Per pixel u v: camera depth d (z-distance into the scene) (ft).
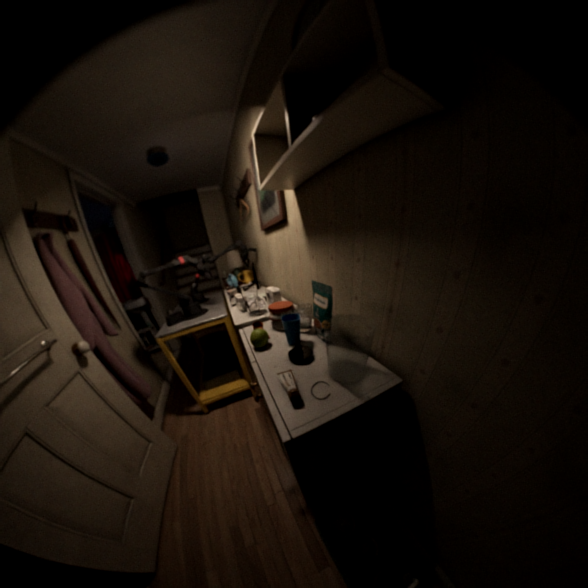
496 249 0.526
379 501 2.411
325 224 1.578
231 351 5.468
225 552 2.015
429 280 0.916
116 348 3.285
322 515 2.428
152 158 2.622
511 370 0.627
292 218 2.099
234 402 4.723
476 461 0.895
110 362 2.666
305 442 1.145
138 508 1.968
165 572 1.640
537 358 0.496
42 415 1.049
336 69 0.454
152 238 7.081
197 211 10.509
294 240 2.292
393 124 0.542
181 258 3.003
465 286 0.735
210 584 1.607
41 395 1.083
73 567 0.690
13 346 0.801
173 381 5.810
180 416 4.437
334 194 1.287
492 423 0.768
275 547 2.087
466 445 0.961
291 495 2.739
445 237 0.722
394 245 1.033
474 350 0.797
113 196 3.415
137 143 2.064
